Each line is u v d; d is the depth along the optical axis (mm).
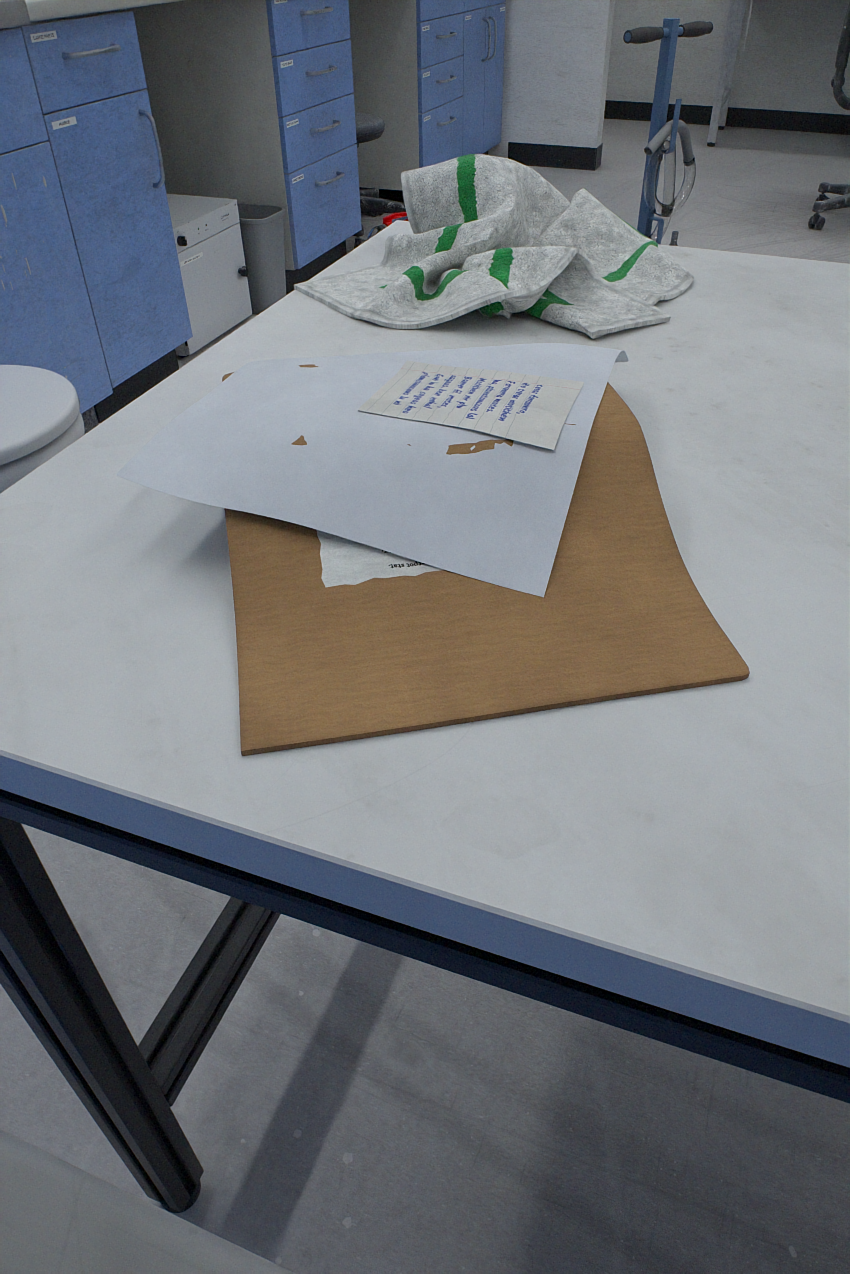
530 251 701
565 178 4207
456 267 747
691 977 268
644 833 307
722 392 586
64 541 455
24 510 479
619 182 4137
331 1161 891
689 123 5320
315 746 341
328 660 374
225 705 359
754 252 3263
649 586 408
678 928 278
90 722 352
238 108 2559
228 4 2388
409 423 438
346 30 2747
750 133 5085
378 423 438
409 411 448
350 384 478
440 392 467
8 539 457
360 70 3406
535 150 4372
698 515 467
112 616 405
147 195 2074
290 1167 887
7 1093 944
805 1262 815
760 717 350
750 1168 880
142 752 339
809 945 273
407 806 318
